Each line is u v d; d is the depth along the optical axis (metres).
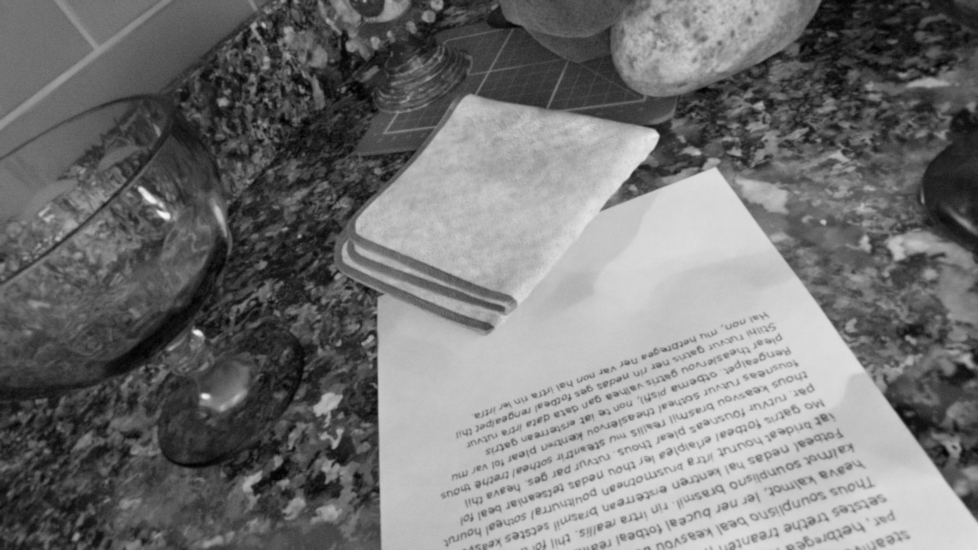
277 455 0.238
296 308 0.295
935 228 0.204
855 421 0.172
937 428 0.164
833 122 0.254
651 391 0.200
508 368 0.227
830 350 0.188
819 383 0.183
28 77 0.317
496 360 0.231
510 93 0.355
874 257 0.205
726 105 0.285
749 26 0.261
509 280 0.246
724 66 0.272
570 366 0.218
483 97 0.345
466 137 0.328
